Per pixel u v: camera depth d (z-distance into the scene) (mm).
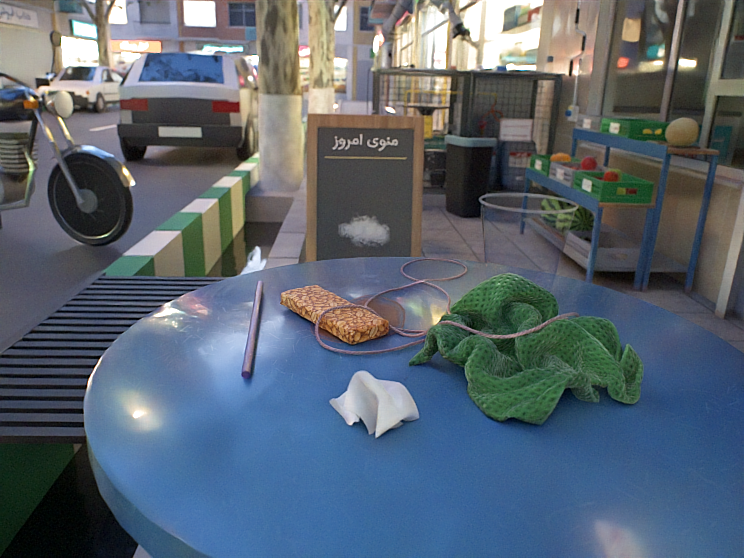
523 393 384
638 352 499
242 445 355
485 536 288
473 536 288
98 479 349
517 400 386
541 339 425
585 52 4320
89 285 2310
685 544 286
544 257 3454
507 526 295
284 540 282
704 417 401
